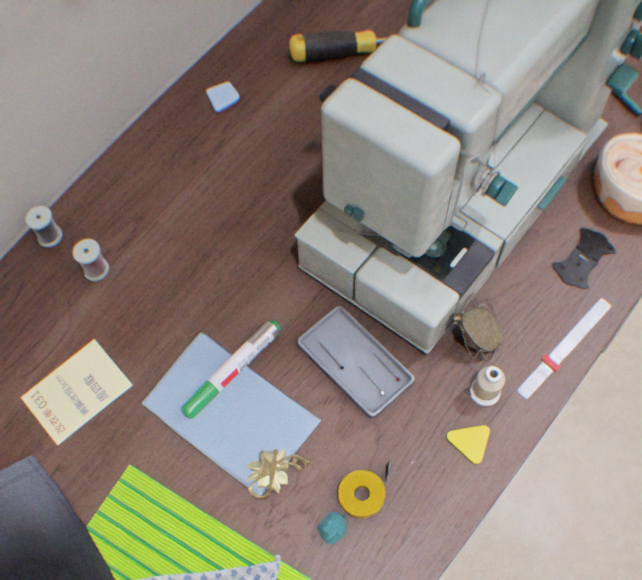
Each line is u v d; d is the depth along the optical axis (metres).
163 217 0.975
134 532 0.877
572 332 0.931
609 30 0.763
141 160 0.997
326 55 1.015
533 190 0.892
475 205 0.887
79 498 0.890
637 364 1.718
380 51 0.678
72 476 0.896
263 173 0.989
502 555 1.620
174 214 0.976
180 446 0.903
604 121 0.993
